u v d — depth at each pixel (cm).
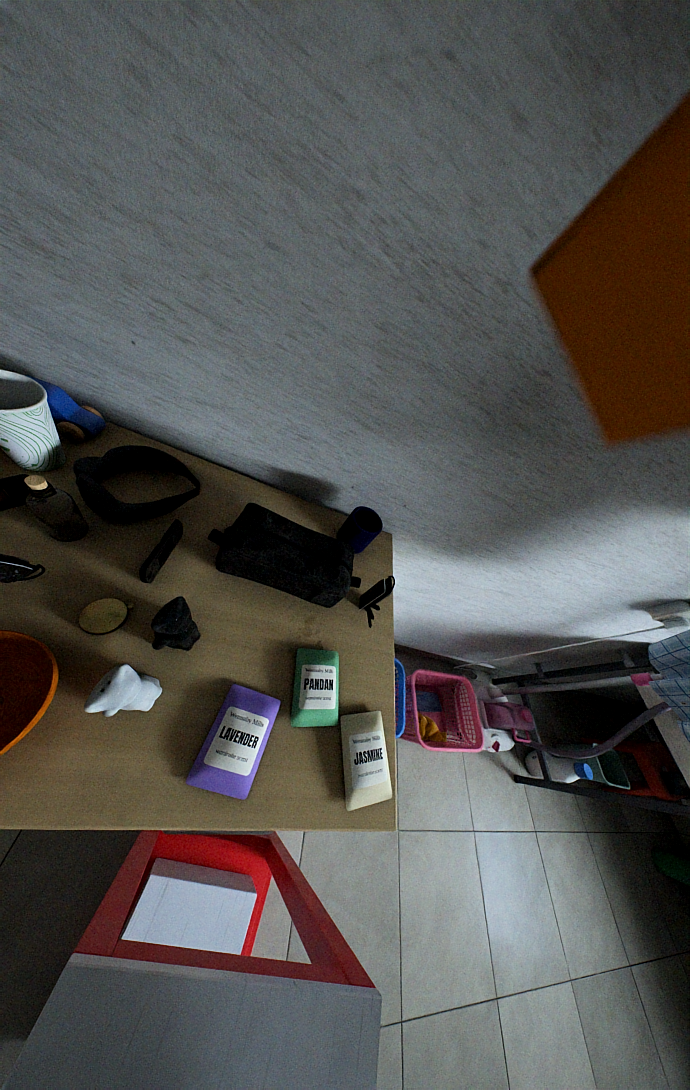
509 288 29.5
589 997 100.4
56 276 32.6
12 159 25.8
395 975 82.4
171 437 49.8
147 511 38.6
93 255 30.7
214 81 21.7
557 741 159.6
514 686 168.2
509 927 101.2
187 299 33.1
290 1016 30.4
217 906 60.2
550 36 19.1
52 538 34.0
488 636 117.1
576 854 127.6
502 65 20.0
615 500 51.3
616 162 22.8
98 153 25.0
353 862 92.0
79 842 70.8
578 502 52.6
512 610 94.0
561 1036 91.3
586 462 45.5
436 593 89.4
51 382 43.5
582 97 20.7
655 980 113.2
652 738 184.0
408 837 102.6
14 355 40.6
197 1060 26.7
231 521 46.8
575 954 105.8
